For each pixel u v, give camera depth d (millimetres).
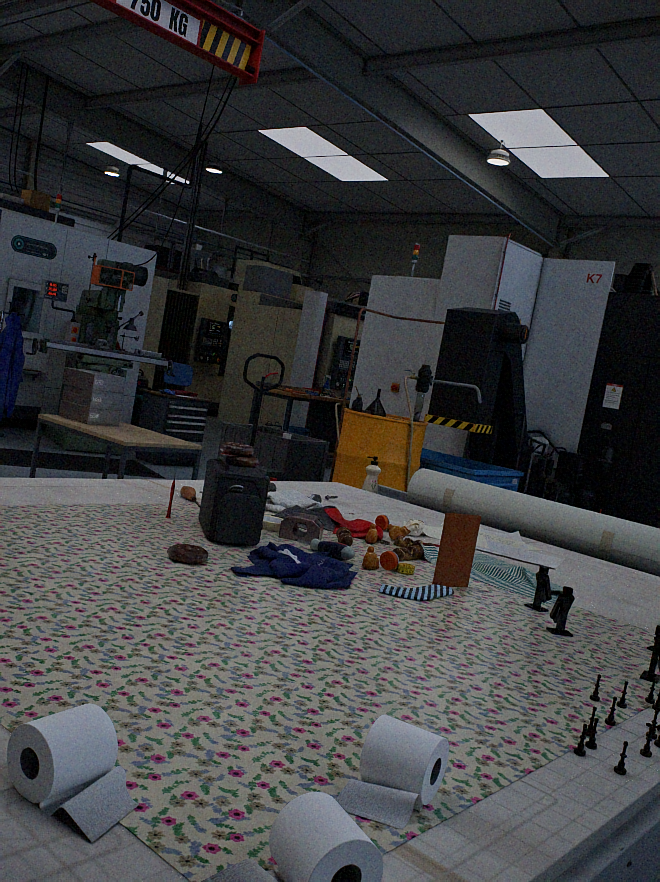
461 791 1022
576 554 2849
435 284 7355
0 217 8682
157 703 1118
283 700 1200
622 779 1138
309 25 9185
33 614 1368
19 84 12828
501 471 5951
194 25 4515
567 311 7179
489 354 6000
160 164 15006
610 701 1438
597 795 1078
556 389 7209
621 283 8458
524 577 2322
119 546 1893
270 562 1904
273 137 13656
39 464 7276
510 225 14860
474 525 2067
